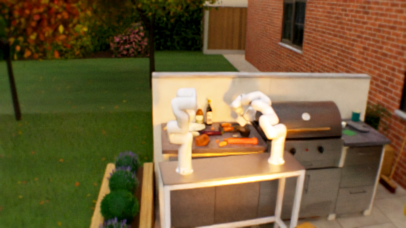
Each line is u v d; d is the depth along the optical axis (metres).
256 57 10.867
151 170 3.589
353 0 5.131
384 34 4.397
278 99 3.621
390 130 4.334
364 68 4.934
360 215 3.529
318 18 6.417
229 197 3.169
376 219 3.450
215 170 2.624
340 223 3.404
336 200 3.371
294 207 2.801
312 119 3.144
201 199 3.134
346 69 5.465
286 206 3.292
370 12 4.694
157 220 3.414
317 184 3.268
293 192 3.255
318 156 3.164
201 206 3.158
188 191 3.088
